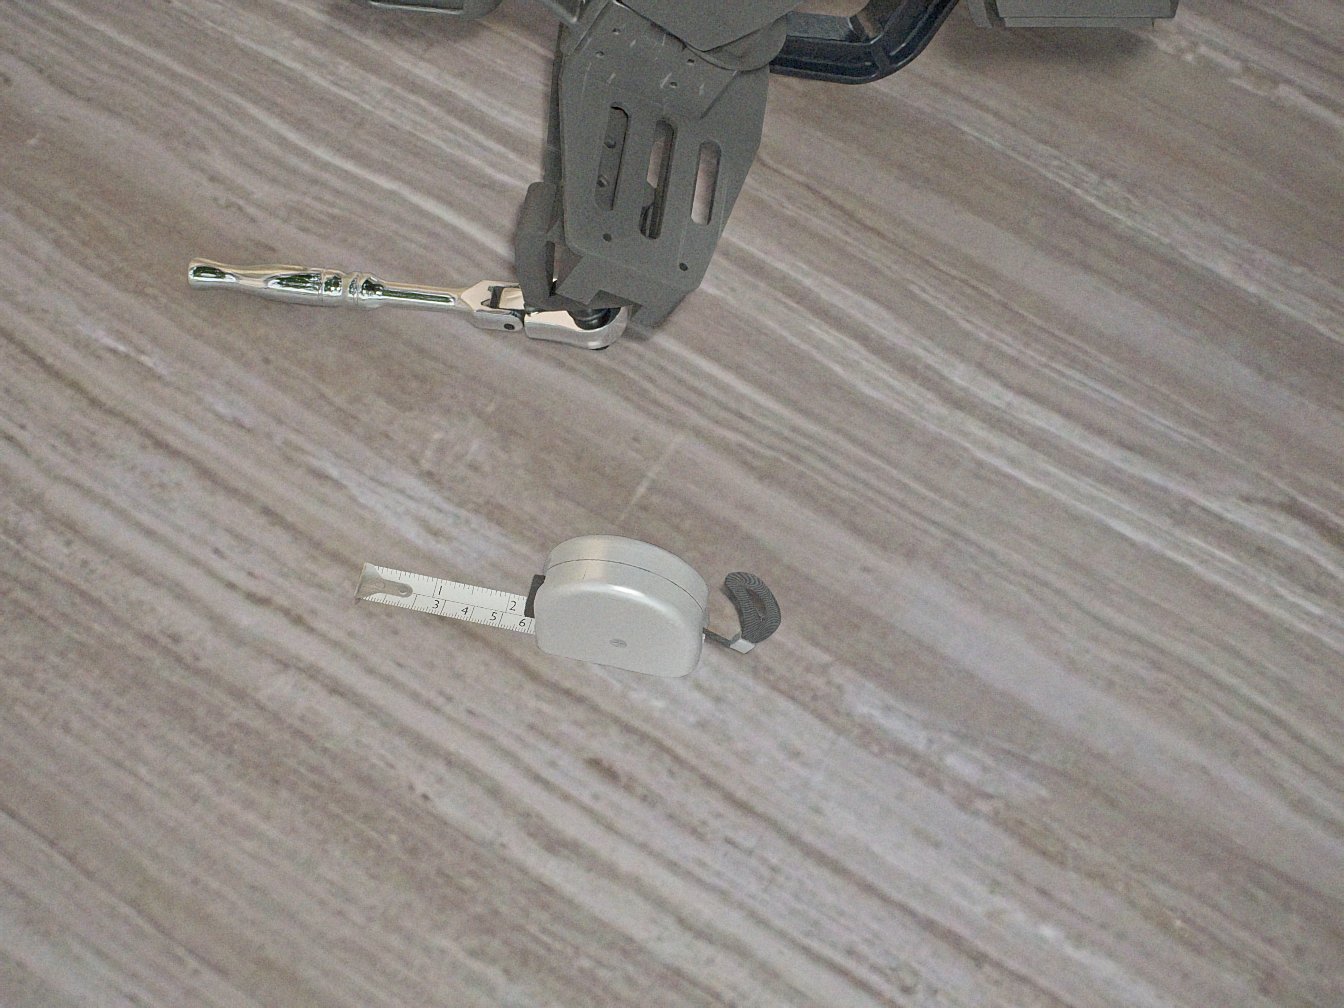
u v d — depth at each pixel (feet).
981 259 2.788
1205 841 2.407
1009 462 2.642
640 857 2.396
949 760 2.453
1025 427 2.666
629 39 2.190
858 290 2.764
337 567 2.570
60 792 2.432
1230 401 2.685
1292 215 2.822
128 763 2.449
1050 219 2.819
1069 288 2.766
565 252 2.234
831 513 2.607
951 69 2.940
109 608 2.543
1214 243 2.801
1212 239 2.804
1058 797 2.432
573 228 2.161
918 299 2.758
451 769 2.446
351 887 2.379
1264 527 2.599
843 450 2.650
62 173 2.851
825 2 2.997
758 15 2.073
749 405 2.681
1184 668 2.509
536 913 2.365
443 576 2.565
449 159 2.864
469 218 2.818
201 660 2.511
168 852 2.398
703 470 2.635
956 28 2.975
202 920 2.361
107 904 2.369
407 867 2.390
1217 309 2.751
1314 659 2.515
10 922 2.359
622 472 2.634
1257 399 2.686
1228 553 2.582
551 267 2.462
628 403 2.682
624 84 2.248
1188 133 2.887
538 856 2.397
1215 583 2.562
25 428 2.662
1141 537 2.592
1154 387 2.694
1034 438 2.658
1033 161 2.864
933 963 2.339
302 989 2.324
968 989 2.325
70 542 2.586
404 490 2.621
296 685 2.496
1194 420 2.671
